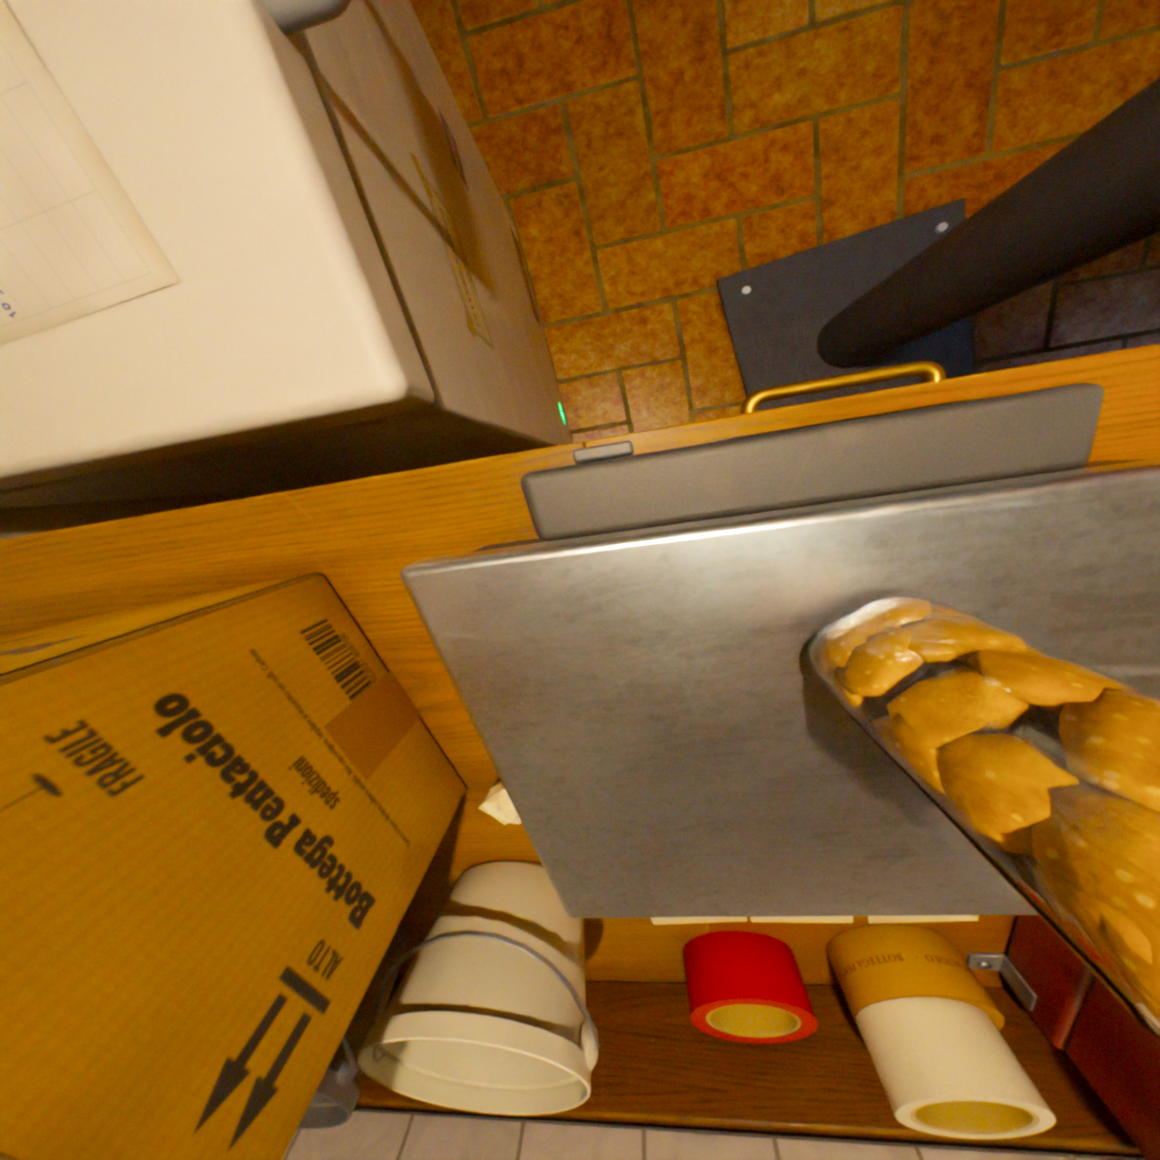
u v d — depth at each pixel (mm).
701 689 157
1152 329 850
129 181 193
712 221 829
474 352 378
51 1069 101
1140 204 356
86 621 223
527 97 772
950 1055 260
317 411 235
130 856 125
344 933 181
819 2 696
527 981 251
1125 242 404
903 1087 260
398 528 217
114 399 236
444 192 395
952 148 758
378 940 195
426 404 260
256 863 157
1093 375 166
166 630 152
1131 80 707
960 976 299
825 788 174
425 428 335
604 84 758
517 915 288
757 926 347
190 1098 122
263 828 163
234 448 305
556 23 729
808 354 900
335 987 170
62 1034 104
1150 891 52
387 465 589
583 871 212
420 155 350
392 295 236
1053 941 281
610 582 141
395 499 211
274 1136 138
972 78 720
